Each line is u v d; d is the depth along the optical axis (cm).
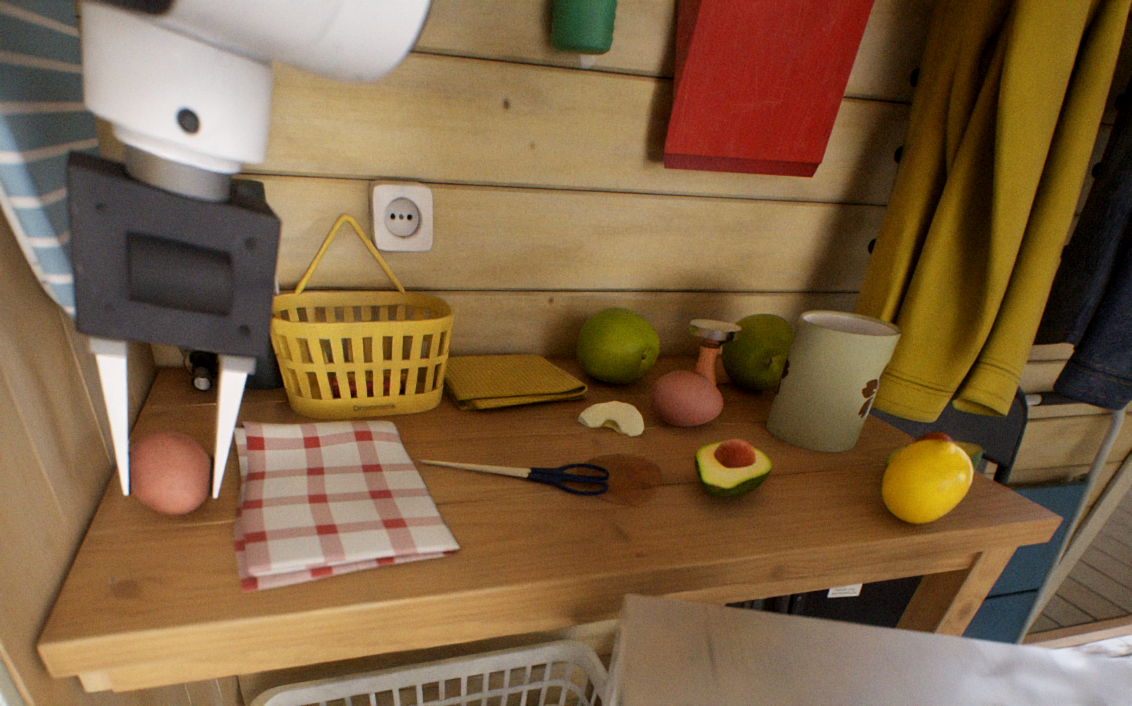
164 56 29.8
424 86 67.1
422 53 66.0
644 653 39.0
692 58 67.6
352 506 51.0
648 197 80.1
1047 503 131.7
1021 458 129.8
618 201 79.2
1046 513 59.5
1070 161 69.2
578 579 46.1
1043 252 72.1
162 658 39.9
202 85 31.0
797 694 37.0
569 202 77.7
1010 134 64.6
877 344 61.3
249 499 50.5
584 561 47.9
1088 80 67.0
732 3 65.2
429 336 73.1
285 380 66.1
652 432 69.1
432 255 76.8
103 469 53.1
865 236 91.4
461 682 112.0
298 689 102.3
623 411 67.9
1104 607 202.3
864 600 115.4
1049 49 61.9
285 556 44.6
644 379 83.4
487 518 52.1
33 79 37.4
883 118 82.5
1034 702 37.7
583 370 84.8
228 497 52.1
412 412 68.9
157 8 22.8
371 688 106.6
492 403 70.5
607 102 72.7
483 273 79.6
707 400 67.2
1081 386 91.3
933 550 56.1
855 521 55.8
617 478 59.3
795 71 71.1
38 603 38.9
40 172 36.8
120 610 40.0
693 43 66.7
